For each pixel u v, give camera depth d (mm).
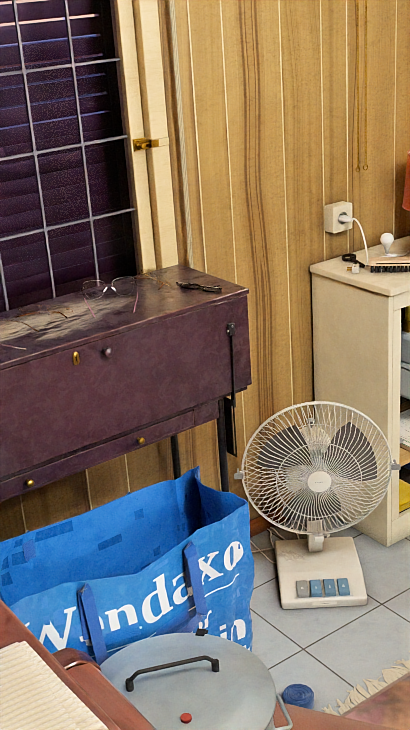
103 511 2329
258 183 2814
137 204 2613
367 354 2916
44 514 2695
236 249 2834
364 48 2909
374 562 3028
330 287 2968
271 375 3060
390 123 3059
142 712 1878
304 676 2578
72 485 2724
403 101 3065
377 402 2940
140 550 2411
